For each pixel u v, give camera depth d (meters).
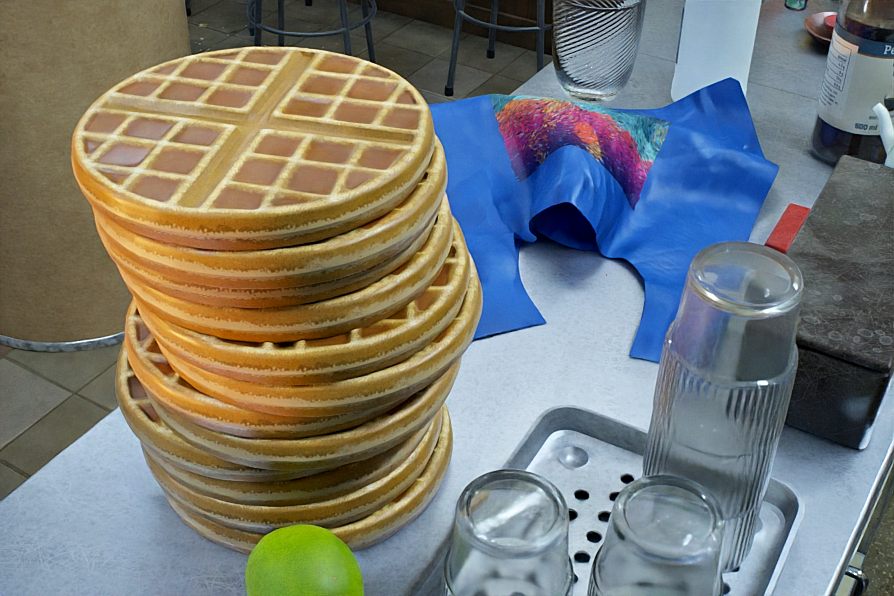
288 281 0.509
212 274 0.505
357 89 0.591
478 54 3.341
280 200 0.503
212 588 0.607
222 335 0.539
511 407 0.722
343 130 0.557
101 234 0.557
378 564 0.621
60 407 2.121
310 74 0.602
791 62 1.126
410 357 0.561
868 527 1.697
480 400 0.727
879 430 0.708
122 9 1.935
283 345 0.543
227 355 0.536
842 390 0.674
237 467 0.584
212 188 0.515
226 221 0.492
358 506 0.613
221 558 0.623
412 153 0.535
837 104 0.933
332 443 0.567
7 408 2.117
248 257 0.501
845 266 0.728
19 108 1.934
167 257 0.509
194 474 0.601
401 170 0.524
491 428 0.707
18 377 2.187
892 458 0.715
